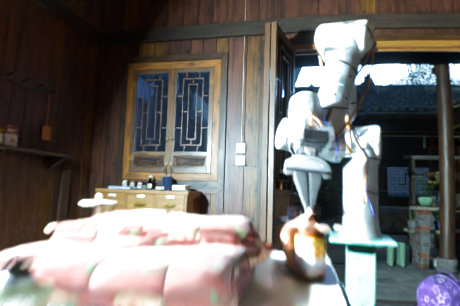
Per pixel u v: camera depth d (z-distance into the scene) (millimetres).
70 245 636
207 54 3300
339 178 14220
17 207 2554
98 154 3472
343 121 1060
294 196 8594
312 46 3104
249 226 723
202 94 3290
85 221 754
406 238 7066
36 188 2758
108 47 3567
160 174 3297
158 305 478
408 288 3260
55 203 2987
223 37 3301
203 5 3383
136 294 480
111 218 810
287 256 773
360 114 8642
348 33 1082
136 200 2895
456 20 2840
